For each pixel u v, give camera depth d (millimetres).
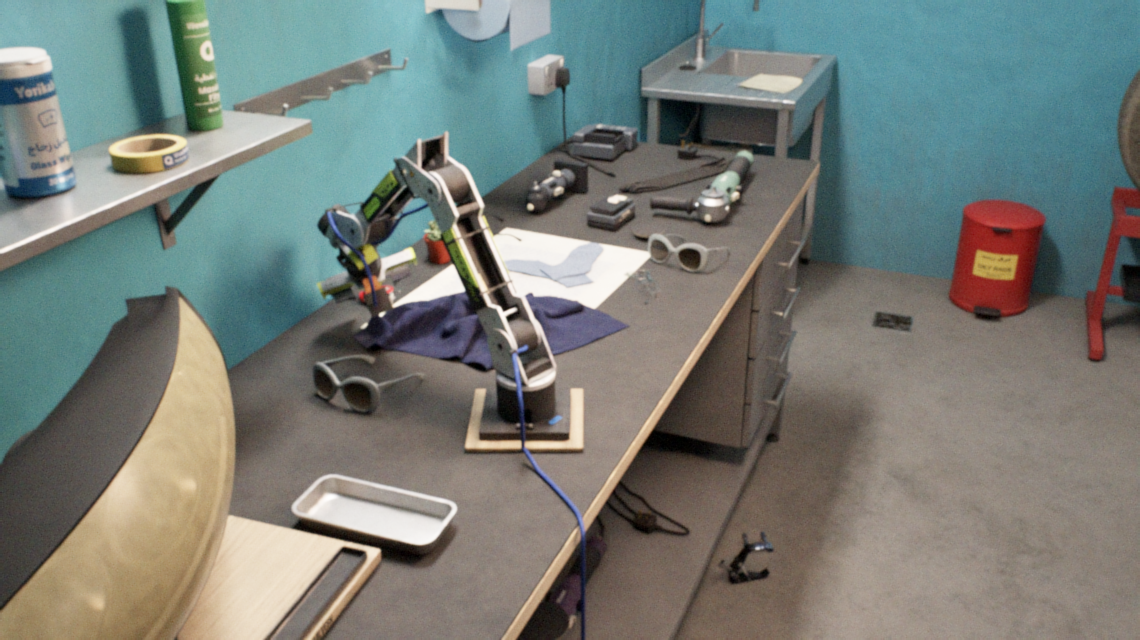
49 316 1479
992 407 3433
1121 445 3222
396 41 2193
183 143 1415
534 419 1623
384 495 1468
